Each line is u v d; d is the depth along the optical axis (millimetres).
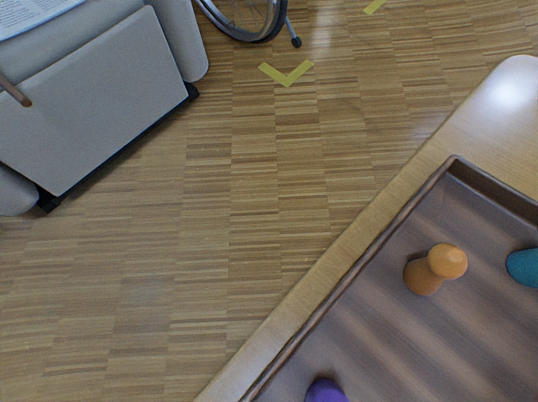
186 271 1024
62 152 951
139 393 896
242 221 1083
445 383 223
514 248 257
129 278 1025
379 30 1408
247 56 1387
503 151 298
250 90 1312
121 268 1040
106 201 1140
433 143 305
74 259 1060
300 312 250
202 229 1079
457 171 278
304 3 1503
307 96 1284
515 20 1377
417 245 262
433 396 220
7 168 921
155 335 953
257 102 1285
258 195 1119
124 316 979
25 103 693
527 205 254
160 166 1187
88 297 1008
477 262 254
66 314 991
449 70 1298
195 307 979
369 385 224
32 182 1002
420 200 274
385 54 1351
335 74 1322
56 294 1017
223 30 1403
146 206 1124
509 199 262
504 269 251
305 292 256
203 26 1476
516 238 260
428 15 1427
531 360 227
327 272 262
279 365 215
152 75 1013
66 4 817
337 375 228
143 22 891
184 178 1162
